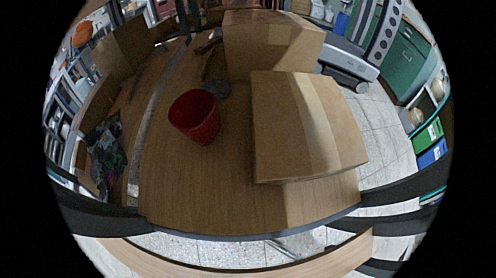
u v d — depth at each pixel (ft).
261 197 0.642
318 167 0.464
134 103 1.025
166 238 1.014
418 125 1.378
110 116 0.918
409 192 0.209
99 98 0.791
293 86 0.694
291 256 0.891
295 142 0.522
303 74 0.760
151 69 1.348
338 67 2.112
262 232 0.539
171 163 0.730
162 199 0.606
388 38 0.886
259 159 0.489
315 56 0.876
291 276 0.358
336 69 2.119
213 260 0.933
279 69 0.996
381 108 2.124
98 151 0.535
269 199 0.635
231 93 1.022
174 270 0.343
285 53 0.858
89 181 0.518
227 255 0.987
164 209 0.575
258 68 0.972
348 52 1.690
